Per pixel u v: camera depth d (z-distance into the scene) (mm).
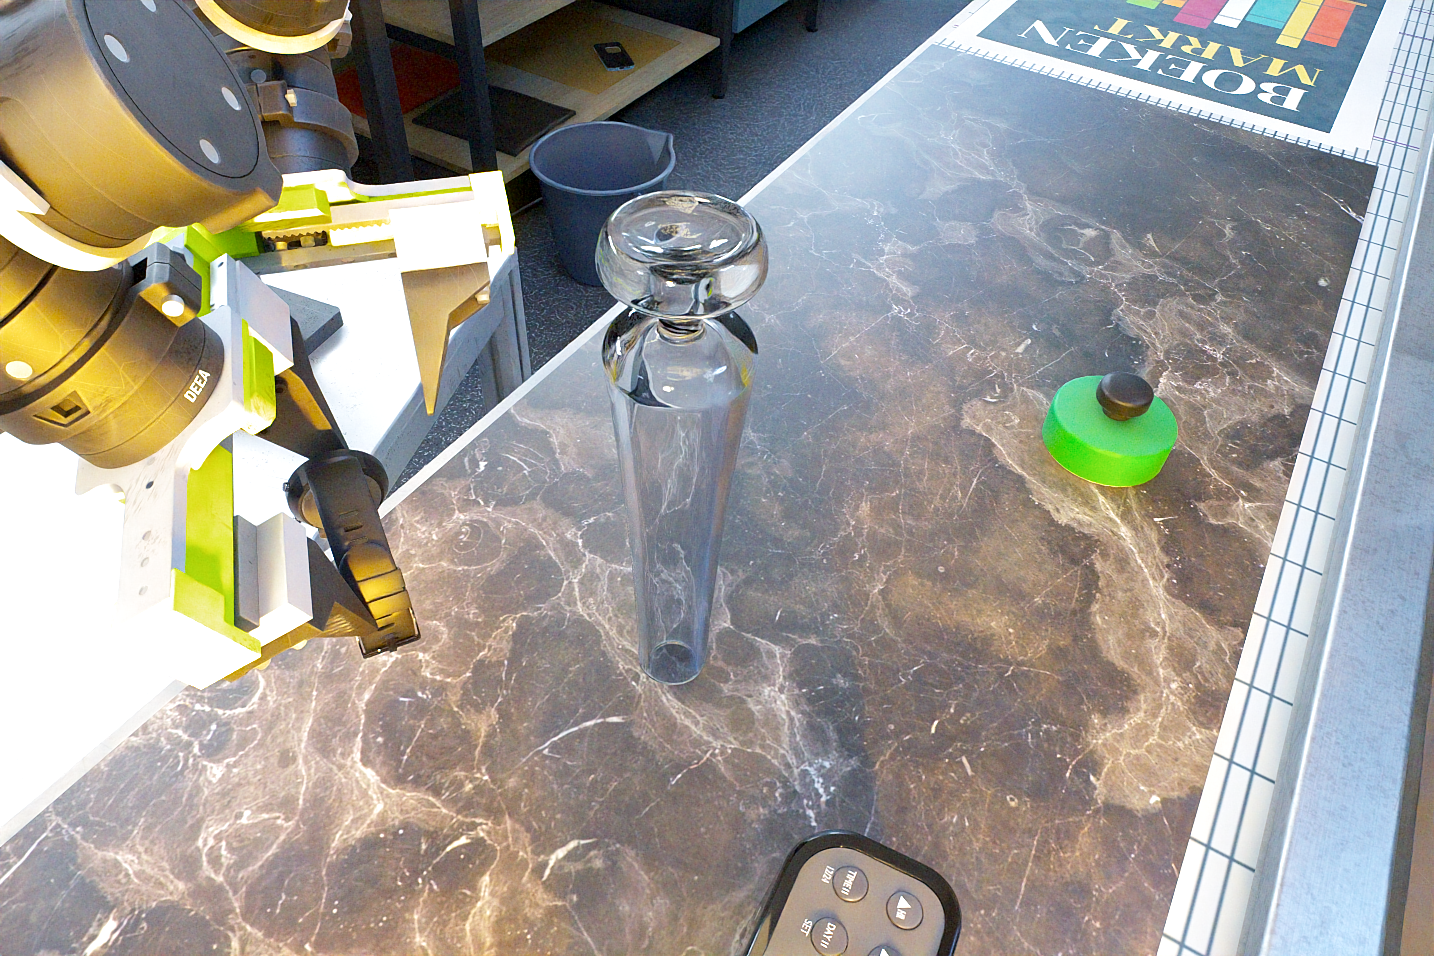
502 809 443
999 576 547
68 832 428
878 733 477
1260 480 608
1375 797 441
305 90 417
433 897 415
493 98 2444
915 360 675
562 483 583
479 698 481
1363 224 828
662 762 462
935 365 672
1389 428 614
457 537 551
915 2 3487
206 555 288
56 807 436
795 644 511
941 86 972
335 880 419
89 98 216
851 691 493
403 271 426
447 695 482
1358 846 425
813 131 2795
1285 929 400
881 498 585
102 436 292
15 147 224
